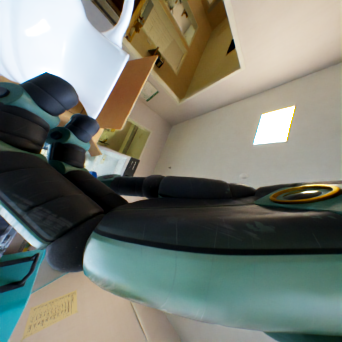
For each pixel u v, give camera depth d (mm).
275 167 1217
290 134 1232
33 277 338
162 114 2689
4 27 58
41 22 62
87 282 1629
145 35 2239
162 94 2092
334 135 1011
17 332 1036
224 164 1635
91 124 51
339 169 925
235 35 1134
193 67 3288
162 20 2604
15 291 295
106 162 2061
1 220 266
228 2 953
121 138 6169
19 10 56
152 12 2516
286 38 1083
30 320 1128
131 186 55
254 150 1425
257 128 1476
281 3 906
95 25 1036
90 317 1254
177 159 2420
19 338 1005
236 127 1721
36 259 370
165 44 3036
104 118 260
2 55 68
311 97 1224
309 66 1246
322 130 1075
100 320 1248
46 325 1118
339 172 920
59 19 66
